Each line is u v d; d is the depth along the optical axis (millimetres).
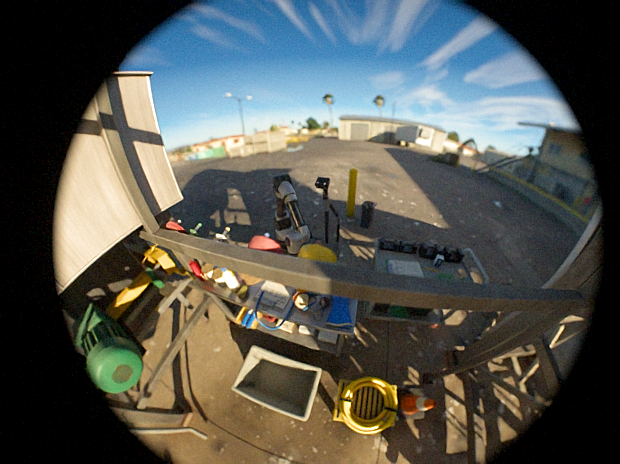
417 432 719
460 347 1259
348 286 330
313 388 890
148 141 396
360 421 722
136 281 714
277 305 871
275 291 949
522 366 861
